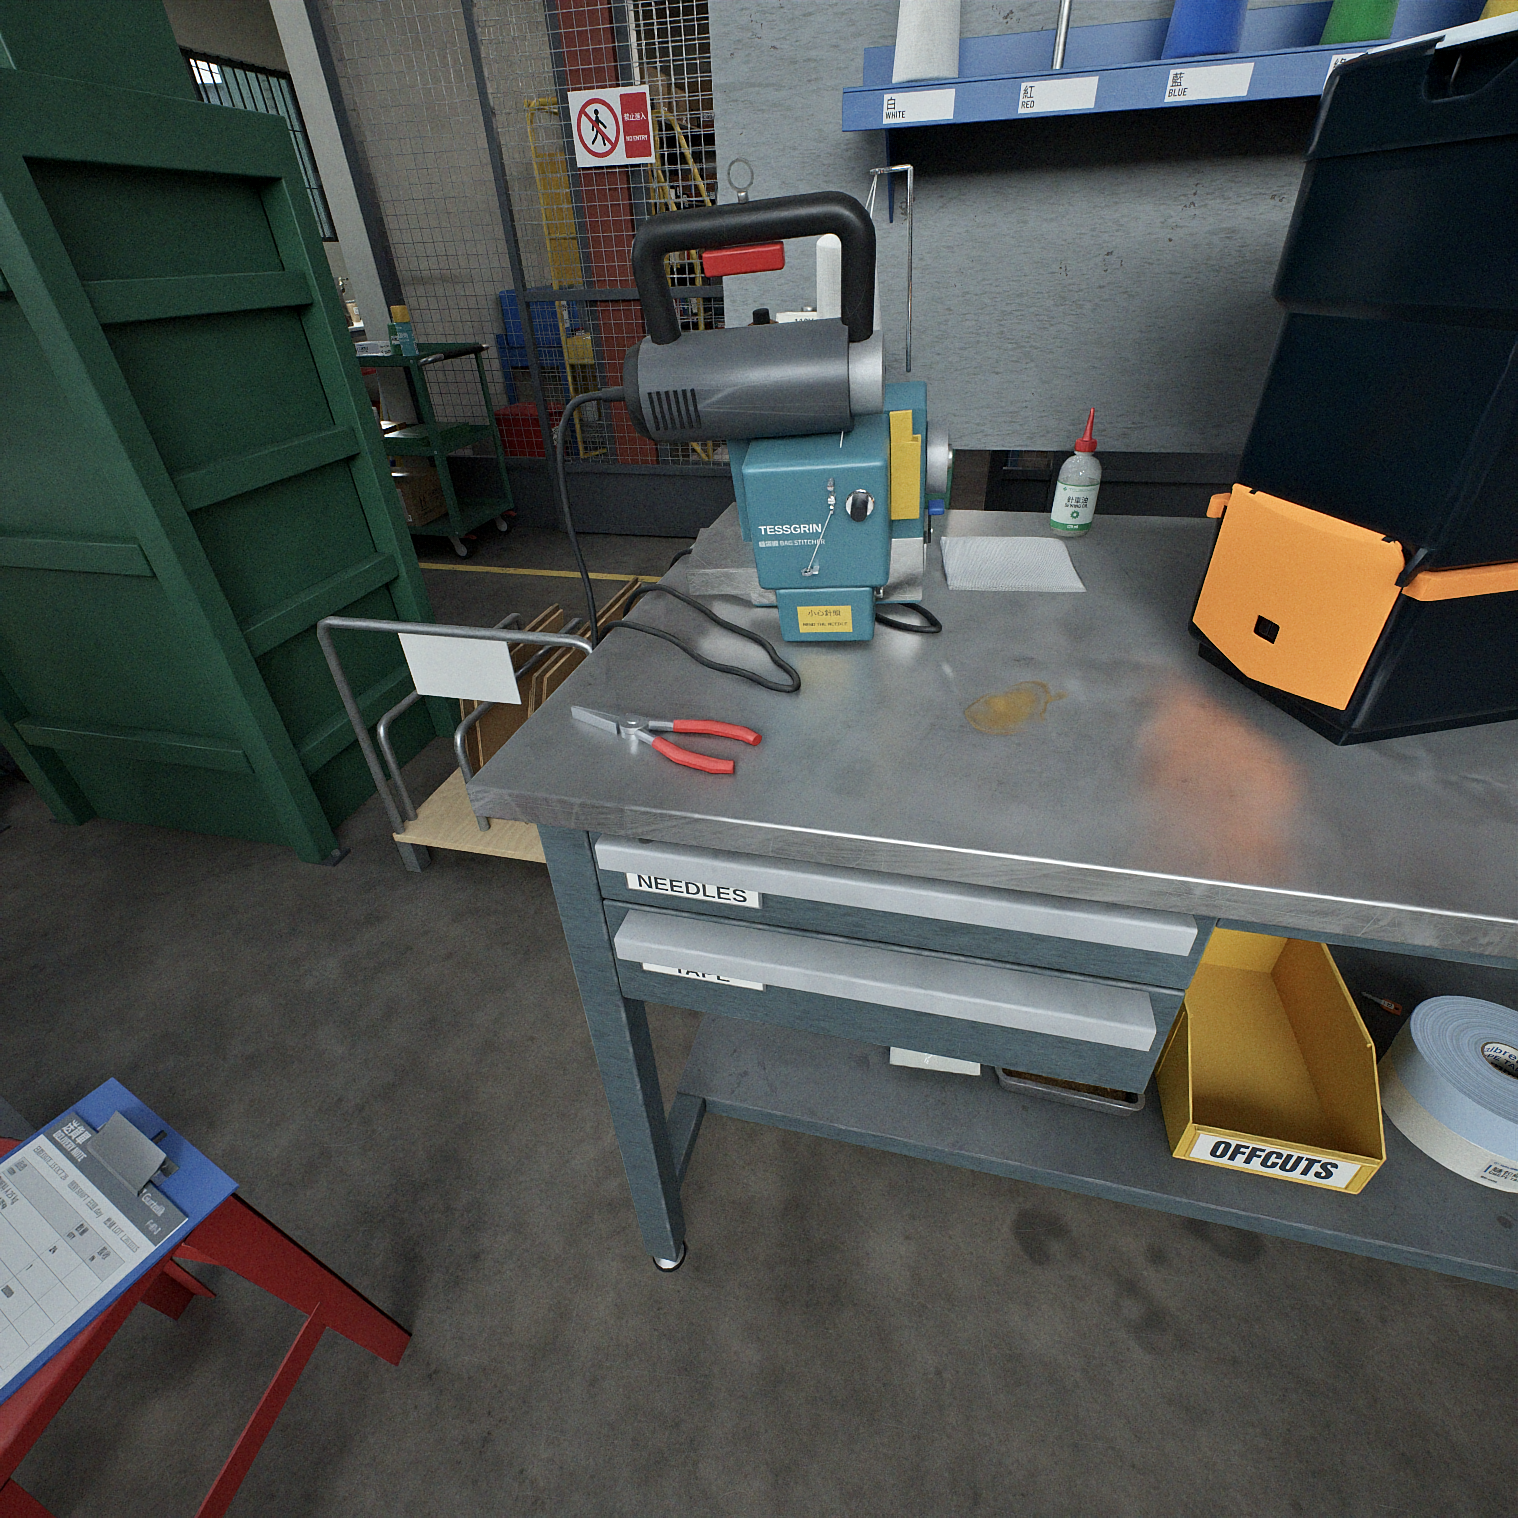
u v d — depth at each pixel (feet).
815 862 1.762
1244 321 2.961
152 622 5.033
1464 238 1.373
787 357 1.884
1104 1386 3.064
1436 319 1.452
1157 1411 2.995
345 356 5.544
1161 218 2.851
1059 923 1.629
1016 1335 3.214
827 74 2.851
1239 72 2.255
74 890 5.725
